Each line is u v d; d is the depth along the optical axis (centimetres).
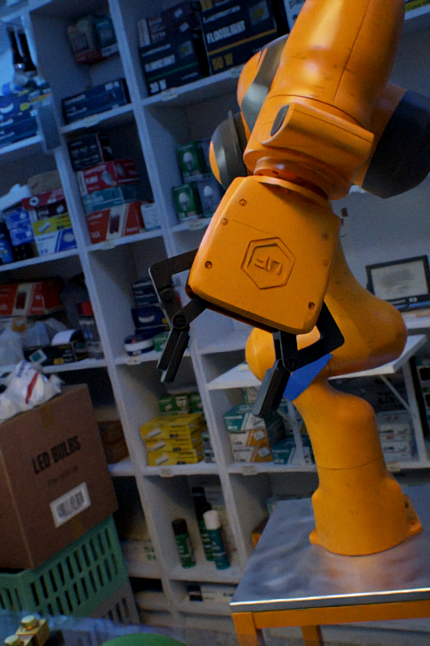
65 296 280.1
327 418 120.8
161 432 255.0
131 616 259.1
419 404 225.6
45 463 231.1
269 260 57.4
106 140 242.9
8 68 277.3
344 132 52.6
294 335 58.7
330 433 121.3
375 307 118.8
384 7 59.0
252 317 57.2
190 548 265.4
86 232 249.9
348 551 123.0
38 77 242.3
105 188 243.1
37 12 241.0
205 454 250.3
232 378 201.0
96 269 252.0
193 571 262.1
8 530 223.1
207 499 270.0
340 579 116.0
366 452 121.6
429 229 218.2
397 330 118.3
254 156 59.9
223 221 57.3
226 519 267.7
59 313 292.3
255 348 121.5
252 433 238.7
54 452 234.9
